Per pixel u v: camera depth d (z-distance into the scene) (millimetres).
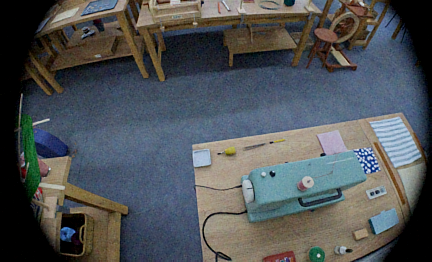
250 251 652
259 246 661
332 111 1940
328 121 1870
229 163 839
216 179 800
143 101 2022
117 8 1502
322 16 2555
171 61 2385
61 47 2130
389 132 920
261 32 2302
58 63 2007
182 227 1358
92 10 1516
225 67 2314
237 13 1621
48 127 1844
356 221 693
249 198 518
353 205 729
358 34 2326
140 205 1440
